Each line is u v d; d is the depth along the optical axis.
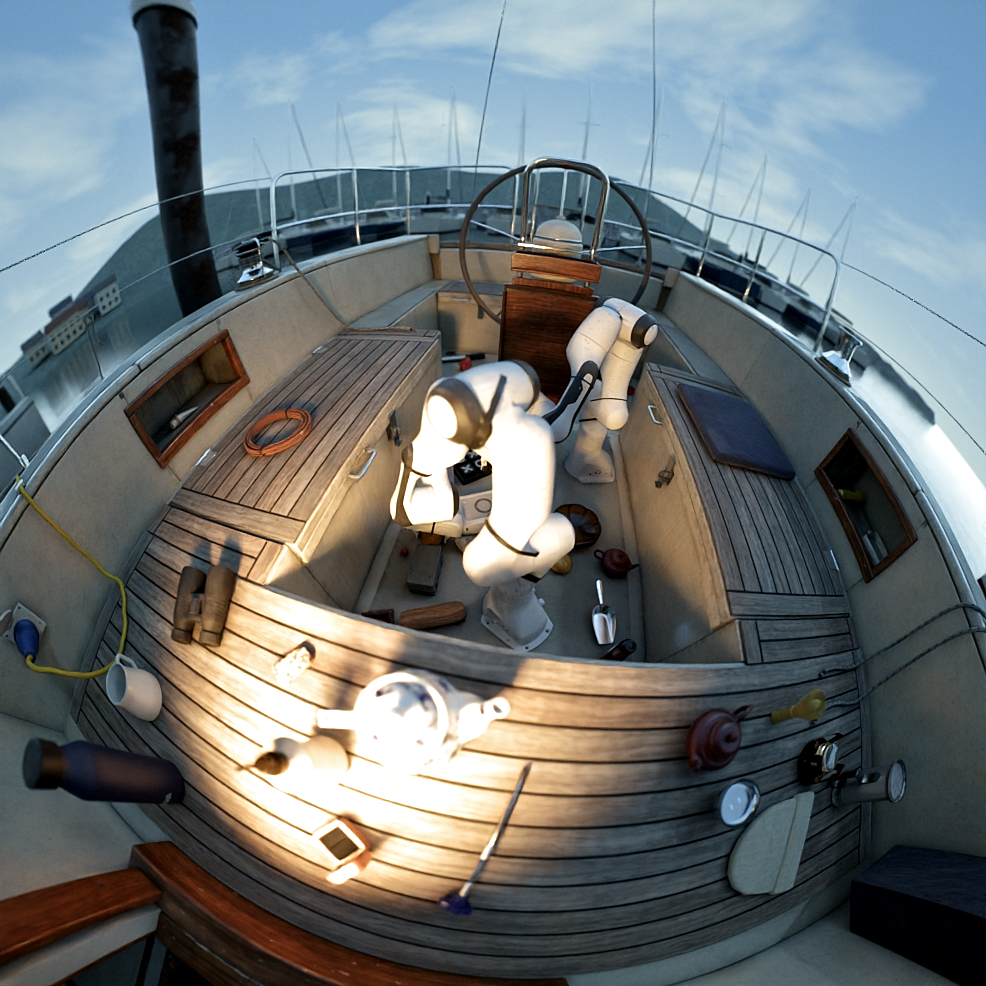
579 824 0.281
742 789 0.248
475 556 0.612
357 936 0.116
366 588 0.940
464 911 0.166
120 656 0.272
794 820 0.176
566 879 0.218
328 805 0.275
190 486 0.630
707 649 0.554
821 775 0.210
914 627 0.238
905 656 0.236
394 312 1.459
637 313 0.765
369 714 0.276
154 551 0.493
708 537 0.630
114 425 0.411
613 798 0.304
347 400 0.884
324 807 0.272
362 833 0.255
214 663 0.379
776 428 0.924
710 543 0.618
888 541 0.471
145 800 0.121
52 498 0.239
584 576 1.008
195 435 0.685
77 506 0.316
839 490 0.621
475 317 1.885
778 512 0.676
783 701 0.362
